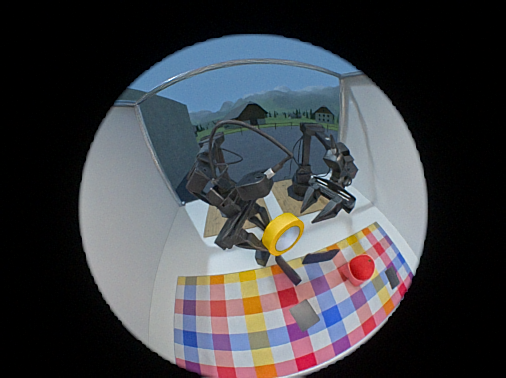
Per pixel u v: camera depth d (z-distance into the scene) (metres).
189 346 0.187
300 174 0.647
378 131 0.337
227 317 0.291
